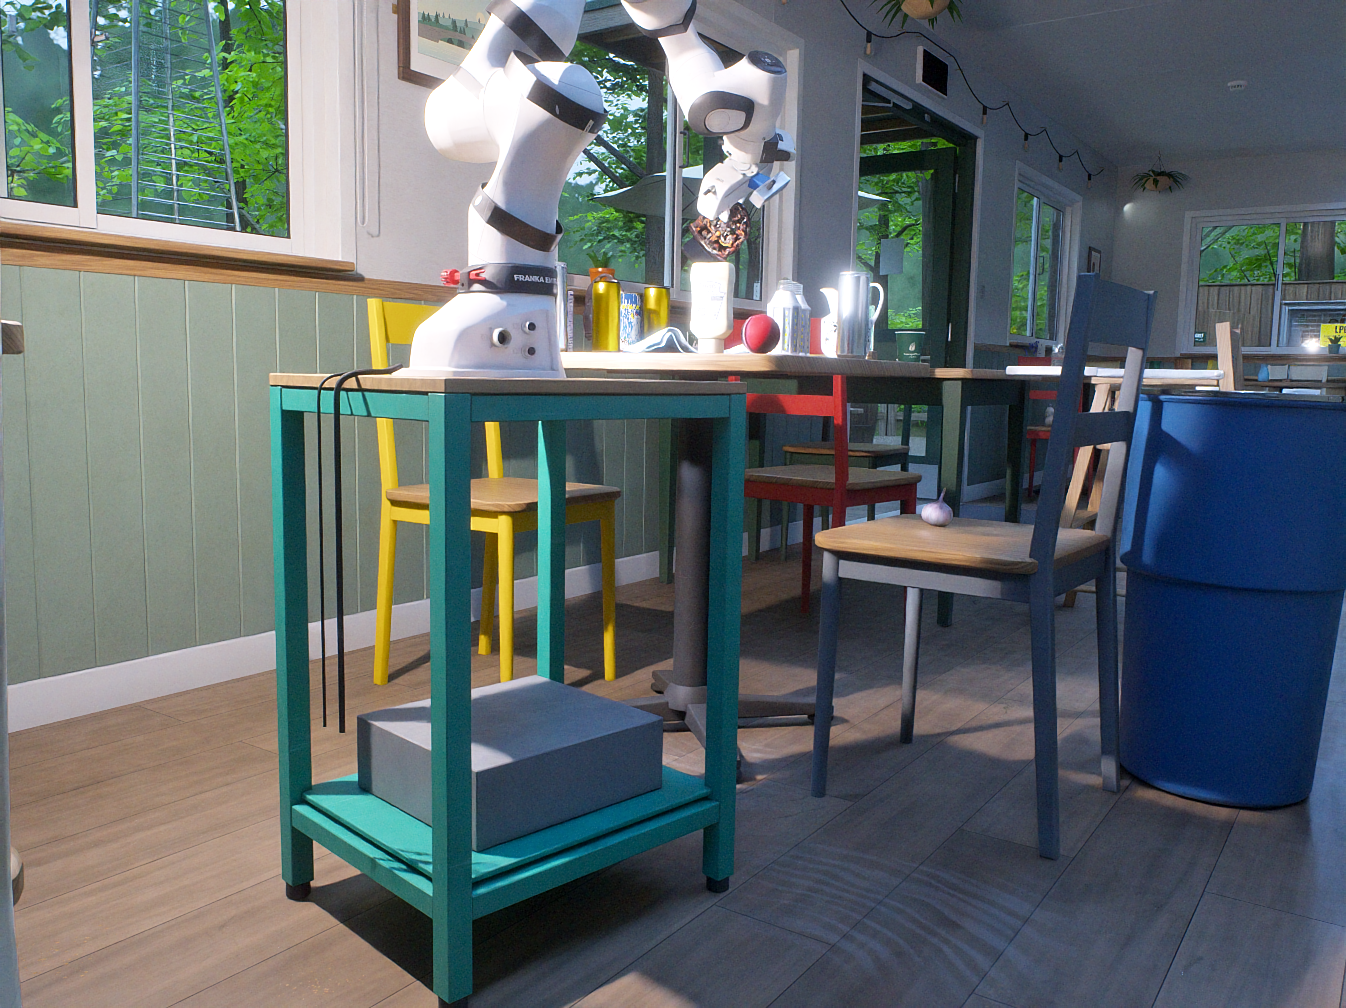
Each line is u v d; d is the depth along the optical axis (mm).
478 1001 1240
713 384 1398
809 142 4559
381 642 2463
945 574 1703
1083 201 8085
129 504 2273
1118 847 1684
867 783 1935
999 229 6599
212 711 2268
